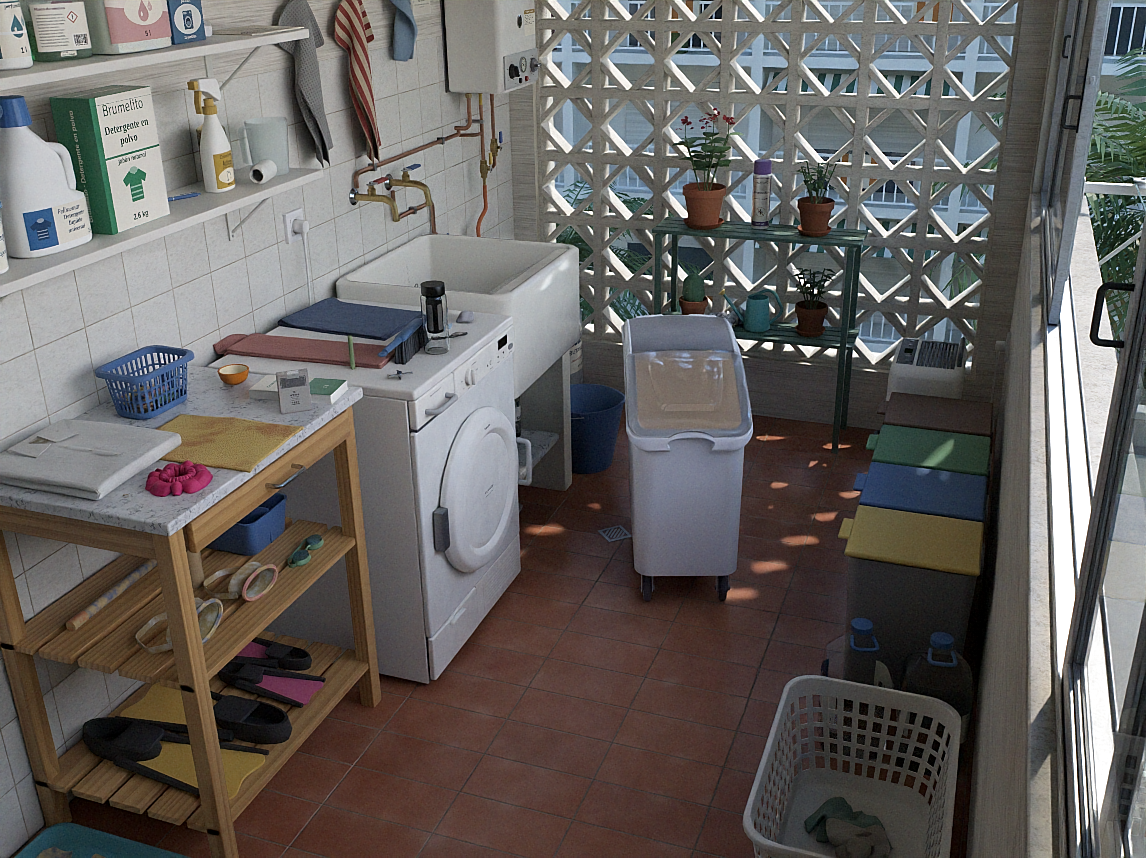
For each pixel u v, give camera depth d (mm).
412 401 2708
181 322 2833
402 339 2840
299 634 3118
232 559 2686
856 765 2740
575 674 3089
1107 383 2277
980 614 3195
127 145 2355
